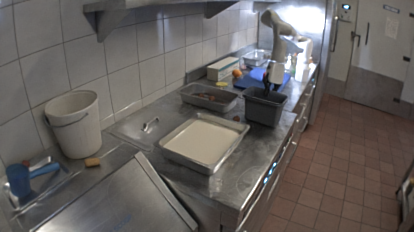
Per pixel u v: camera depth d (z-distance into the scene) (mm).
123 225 671
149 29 1188
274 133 1091
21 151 732
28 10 613
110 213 663
